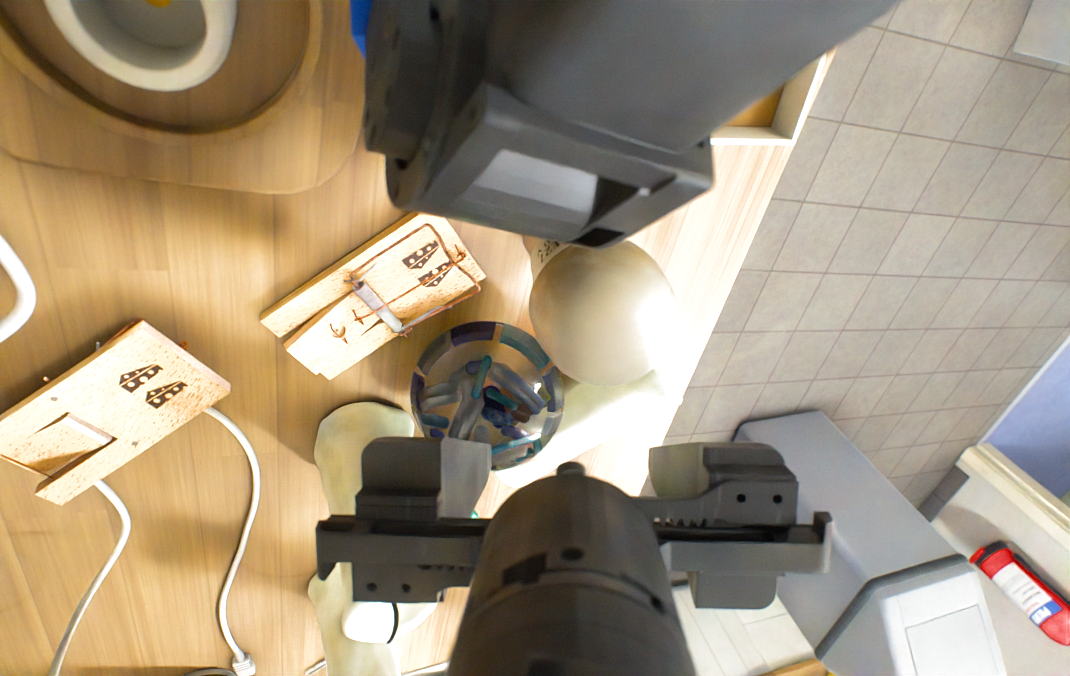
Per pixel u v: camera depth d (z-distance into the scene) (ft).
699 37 0.343
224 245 0.880
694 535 0.684
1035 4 4.647
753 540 0.683
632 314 0.751
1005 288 6.879
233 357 0.989
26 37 0.598
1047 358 8.227
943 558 5.458
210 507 1.157
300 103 0.709
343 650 1.238
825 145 4.807
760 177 1.135
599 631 0.377
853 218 5.395
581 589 0.422
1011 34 4.784
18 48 0.582
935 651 5.084
